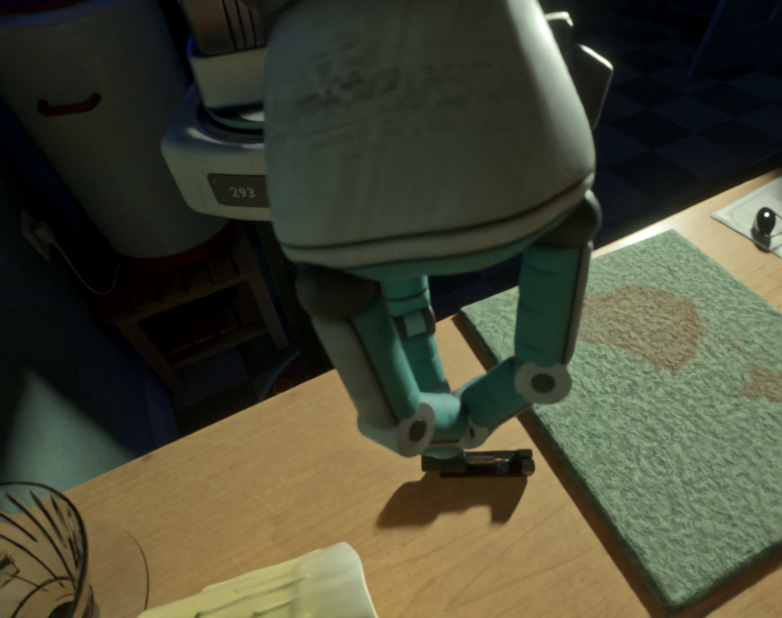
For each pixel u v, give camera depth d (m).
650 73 2.710
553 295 0.105
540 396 0.119
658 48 2.932
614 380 0.378
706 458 0.334
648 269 0.456
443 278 1.690
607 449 0.339
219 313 1.422
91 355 0.994
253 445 0.355
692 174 2.055
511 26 0.074
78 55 0.767
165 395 1.359
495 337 0.408
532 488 0.328
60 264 1.041
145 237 1.060
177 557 0.306
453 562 0.299
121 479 0.341
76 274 1.051
